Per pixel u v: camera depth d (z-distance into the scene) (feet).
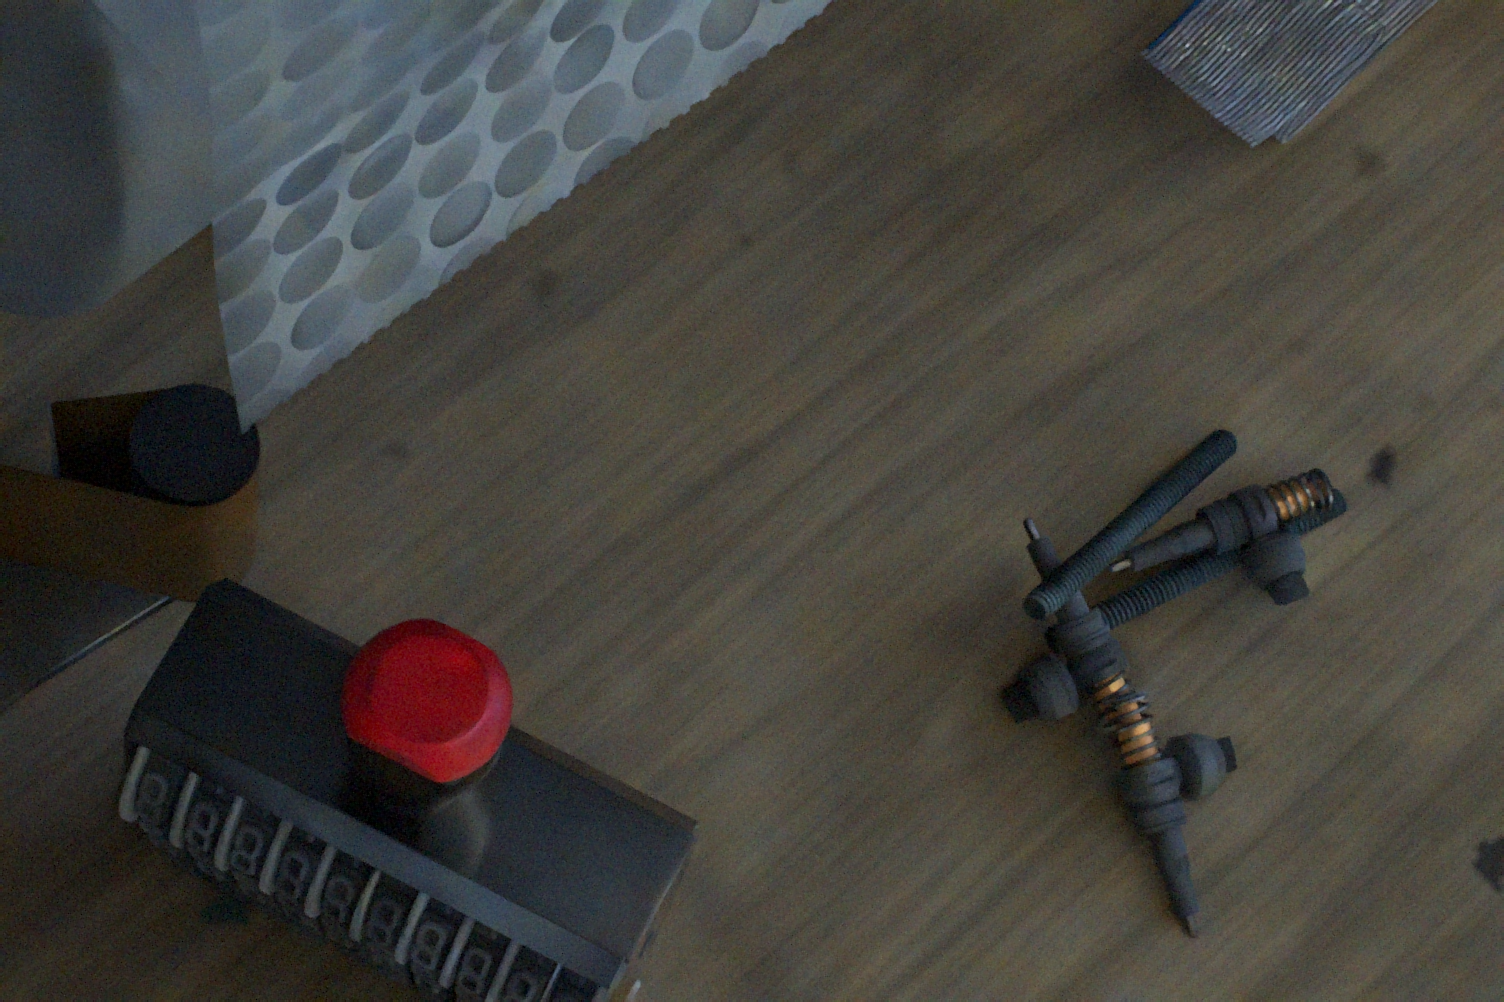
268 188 1.348
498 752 2.067
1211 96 2.663
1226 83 2.673
